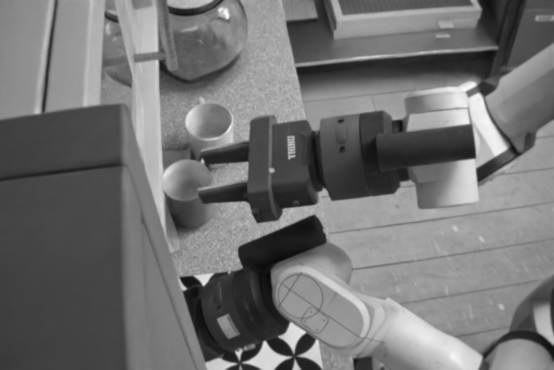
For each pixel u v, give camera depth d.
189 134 1.182
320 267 0.739
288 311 0.736
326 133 0.711
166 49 0.712
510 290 2.078
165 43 0.705
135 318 0.147
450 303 2.064
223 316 0.773
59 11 0.492
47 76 0.465
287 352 1.053
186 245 1.164
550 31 2.301
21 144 0.169
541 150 2.372
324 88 2.547
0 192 0.161
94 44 0.491
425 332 0.739
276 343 1.062
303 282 0.727
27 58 0.464
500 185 2.295
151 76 0.812
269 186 0.718
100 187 0.161
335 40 2.385
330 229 2.220
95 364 0.137
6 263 0.150
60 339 0.140
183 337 0.246
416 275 2.121
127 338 0.140
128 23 0.699
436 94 0.688
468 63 2.608
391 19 2.337
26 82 0.451
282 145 0.741
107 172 0.163
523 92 0.883
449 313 2.045
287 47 1.412
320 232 0.773
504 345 0.743
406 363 0.732
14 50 0.469
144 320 0.159
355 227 2.222
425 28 2.391
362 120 0.711
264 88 1.351
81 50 0.468
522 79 0.884
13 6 0.496
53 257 0.151
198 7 1.198
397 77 2.572
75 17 0.488
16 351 0.138
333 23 2.371
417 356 0.727
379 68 2.598
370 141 0.695
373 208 2.259
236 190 0.744
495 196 2.271
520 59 2.412
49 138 0.169
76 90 0.447
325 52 2.354
